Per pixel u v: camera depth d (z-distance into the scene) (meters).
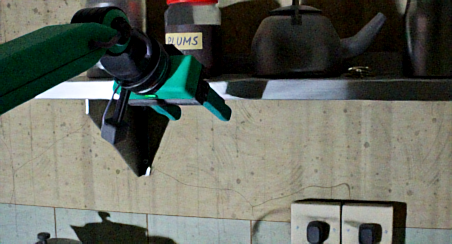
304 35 0.874
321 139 1.056
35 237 1.233
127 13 0.976
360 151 1.041
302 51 0.871
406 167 1.023
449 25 0.819
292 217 1.049
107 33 0.632
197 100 0.741
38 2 1.172
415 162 1.019
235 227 1.115
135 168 1.114
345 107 1.040
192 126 1.116
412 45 0.857
